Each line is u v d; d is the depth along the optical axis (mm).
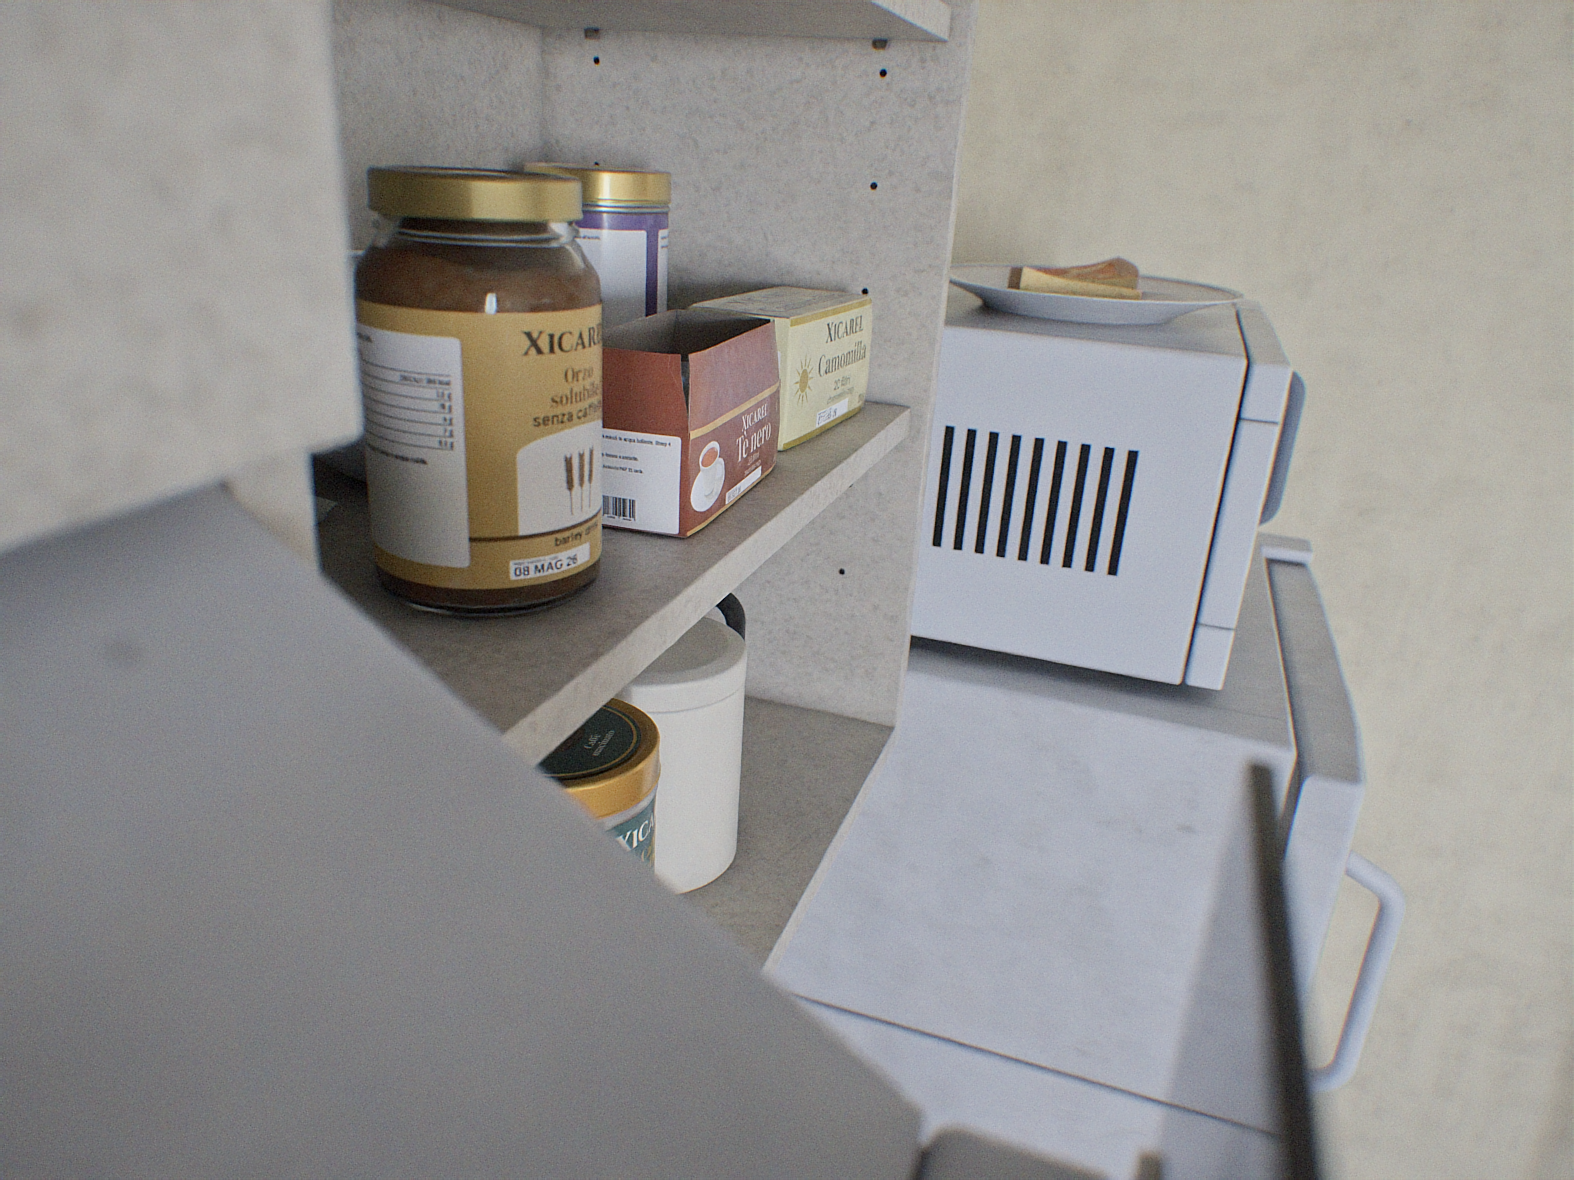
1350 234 1510
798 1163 153
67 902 121
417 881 149
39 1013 112
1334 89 1464
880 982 982
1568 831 1665
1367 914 1806
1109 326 872
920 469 749
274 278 145
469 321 336
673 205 746
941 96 670
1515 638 1604
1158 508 814
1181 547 817
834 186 708
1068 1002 926
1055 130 1587
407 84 623
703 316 561
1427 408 1547
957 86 666
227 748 146
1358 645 1677
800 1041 169
